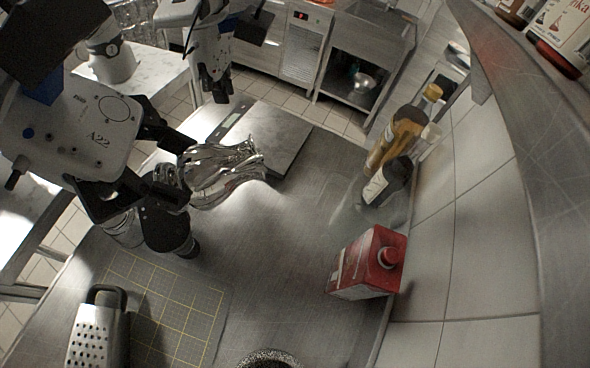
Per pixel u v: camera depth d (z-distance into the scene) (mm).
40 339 263
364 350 347
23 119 97
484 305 190
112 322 279
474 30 144
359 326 414
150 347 319
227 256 440
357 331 408
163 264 401
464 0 188
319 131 658
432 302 279
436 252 331
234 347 357
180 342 338
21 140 96
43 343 261
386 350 315
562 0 104
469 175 325
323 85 1954
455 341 201
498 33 105
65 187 136
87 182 137
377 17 1632
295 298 424
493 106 312
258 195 521
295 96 2107
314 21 1444
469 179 322
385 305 370
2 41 58
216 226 466
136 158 1476
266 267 444
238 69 2193
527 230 177
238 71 2174
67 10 76
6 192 340
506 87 87
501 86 92
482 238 242
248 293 412
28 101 101
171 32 1950
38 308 288
